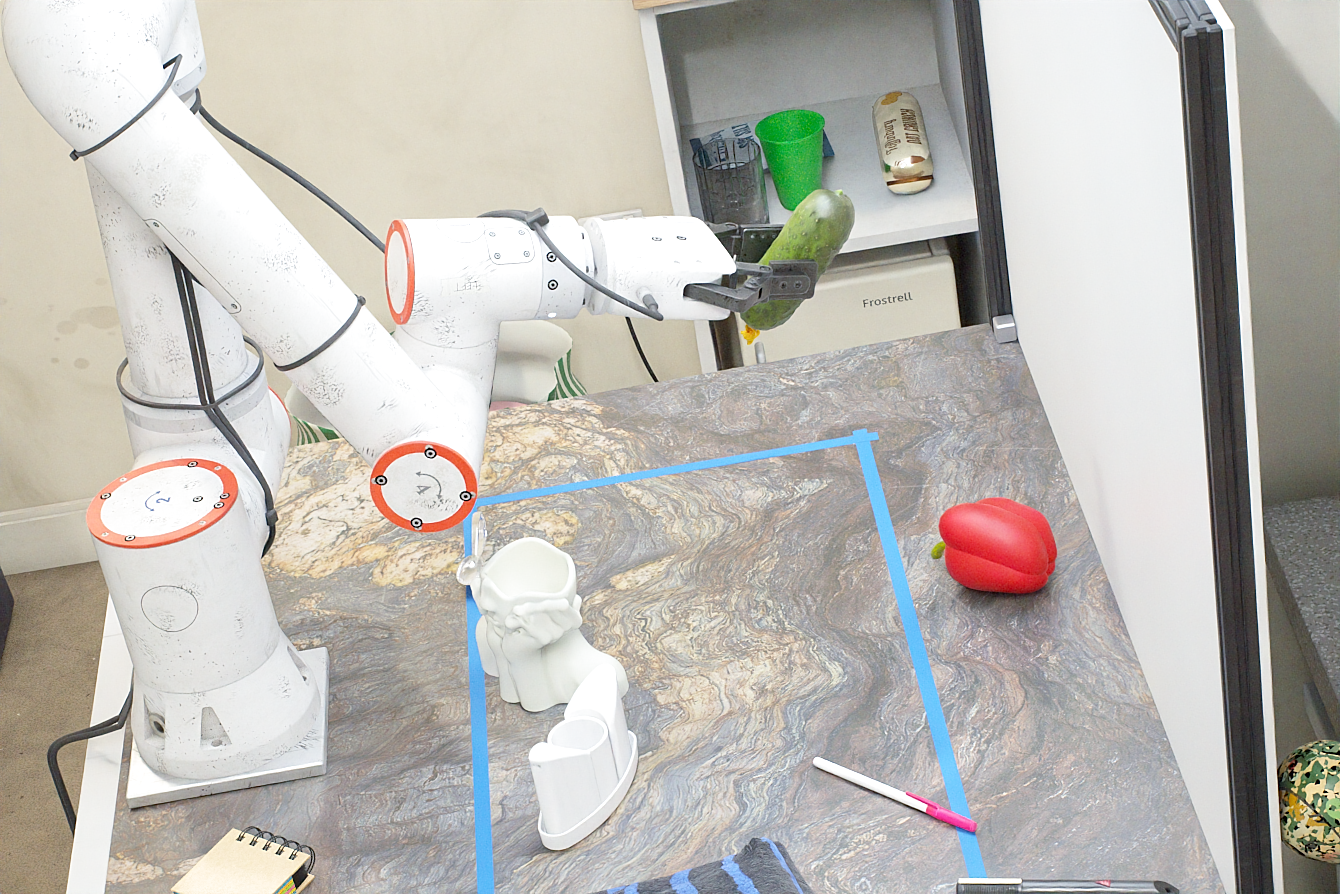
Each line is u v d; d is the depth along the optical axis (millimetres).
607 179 3826
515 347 3897
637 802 2154
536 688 2258
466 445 2124
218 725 2232
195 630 2184
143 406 2257
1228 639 1669
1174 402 1820
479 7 3685
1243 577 1647
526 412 2650
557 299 2184
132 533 2155
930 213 3444
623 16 3703
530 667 2249
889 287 3515
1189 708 1987
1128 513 2114
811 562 2378
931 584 2325
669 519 2464
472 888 2101
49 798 3638
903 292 3519
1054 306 2323
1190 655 1940
